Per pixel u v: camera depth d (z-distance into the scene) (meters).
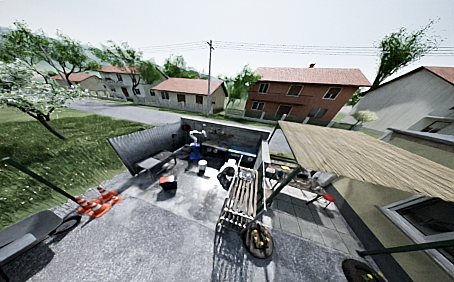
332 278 1.615
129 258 1.610
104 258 1.582
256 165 3.006
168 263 1.598
